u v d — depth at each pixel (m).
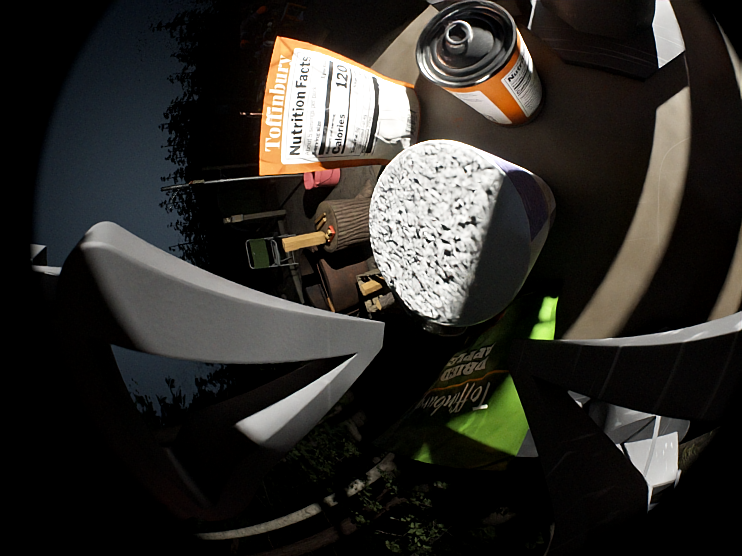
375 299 1.810
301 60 0.145
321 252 1.827
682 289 0.074
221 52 3.817
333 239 1.464
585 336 0.154
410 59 0.249
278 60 0.129
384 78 0.220
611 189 0.129
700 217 0.058
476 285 0.070
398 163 0.086
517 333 0.121
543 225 0.081
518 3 0.113
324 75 0.160
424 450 0.073
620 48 0.075
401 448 0.086
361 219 1.534
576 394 0.146
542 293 0.167
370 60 1.590
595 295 0.148
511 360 0.054
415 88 0.255
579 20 0.082
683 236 0.076
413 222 0.086
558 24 0.108
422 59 0.124
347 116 0.186
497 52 0.089
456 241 0.074
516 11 0.126
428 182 0.078
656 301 0.098
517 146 0.186
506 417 0.063
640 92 0.083
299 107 0.160
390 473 2.545
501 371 0.093
